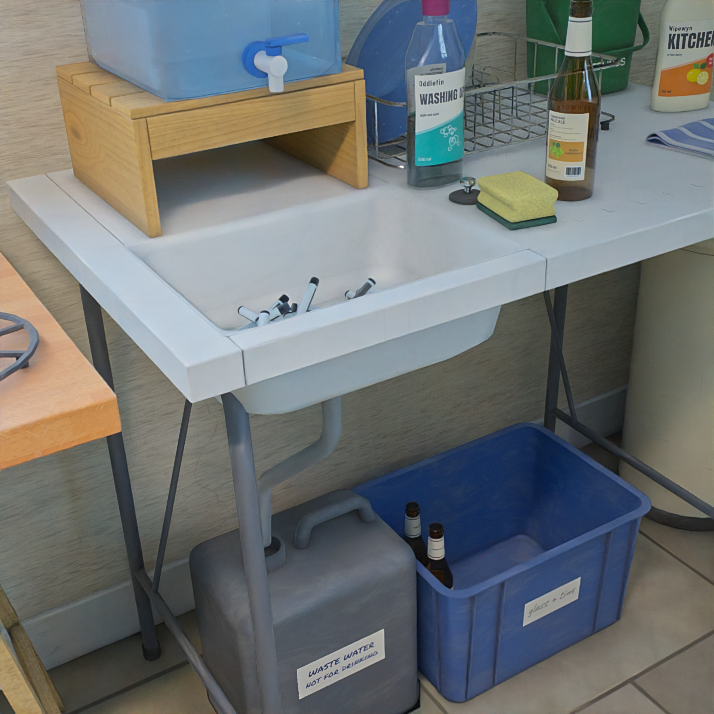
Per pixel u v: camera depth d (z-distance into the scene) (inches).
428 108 48.00
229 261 47.32
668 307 72.79
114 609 69.85
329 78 47.10
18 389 35.16
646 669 67.26
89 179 51.47
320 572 56.84
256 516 41.84
